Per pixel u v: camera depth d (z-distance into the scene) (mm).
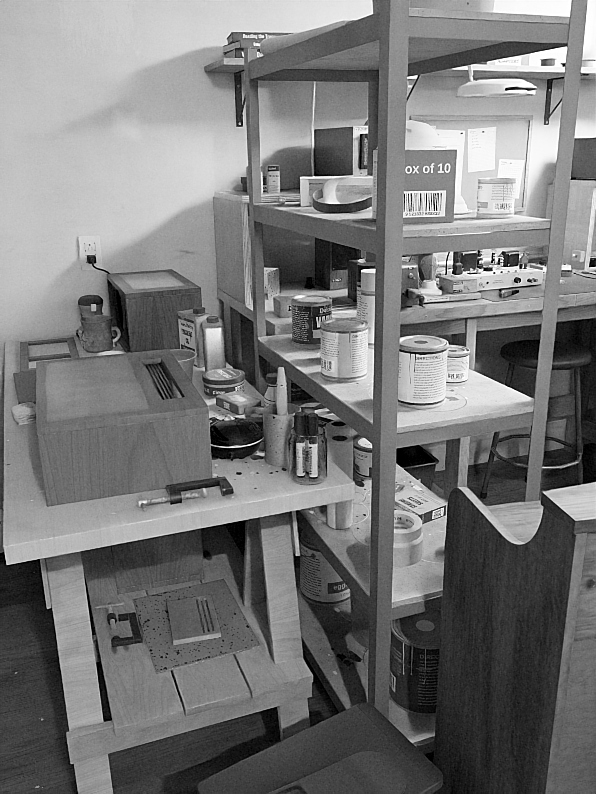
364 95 2681
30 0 2228
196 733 1832
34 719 1886
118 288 2252
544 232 1356
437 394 1465
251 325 2790
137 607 1823
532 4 2807
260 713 1894
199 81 2467
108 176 2454
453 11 1172
